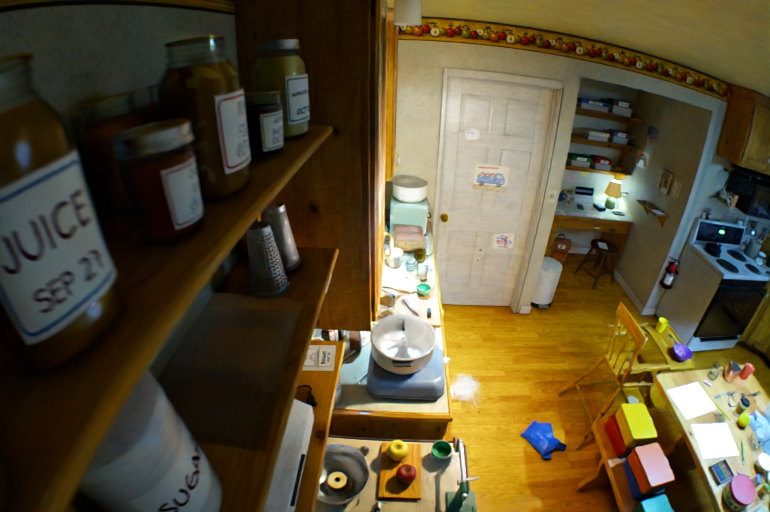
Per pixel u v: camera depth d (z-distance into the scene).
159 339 0.209
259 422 0.479
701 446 1.301
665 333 2.017
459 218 2.987
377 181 0.927
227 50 0.673
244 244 0.834
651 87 2.170
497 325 3.241
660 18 0.891
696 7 0.614
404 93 2.385
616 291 3.701
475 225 3.014
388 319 1.541
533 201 2.863
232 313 0.679
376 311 1.160
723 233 2.689
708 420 1.419
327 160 0.861
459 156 2.708
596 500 1.811
